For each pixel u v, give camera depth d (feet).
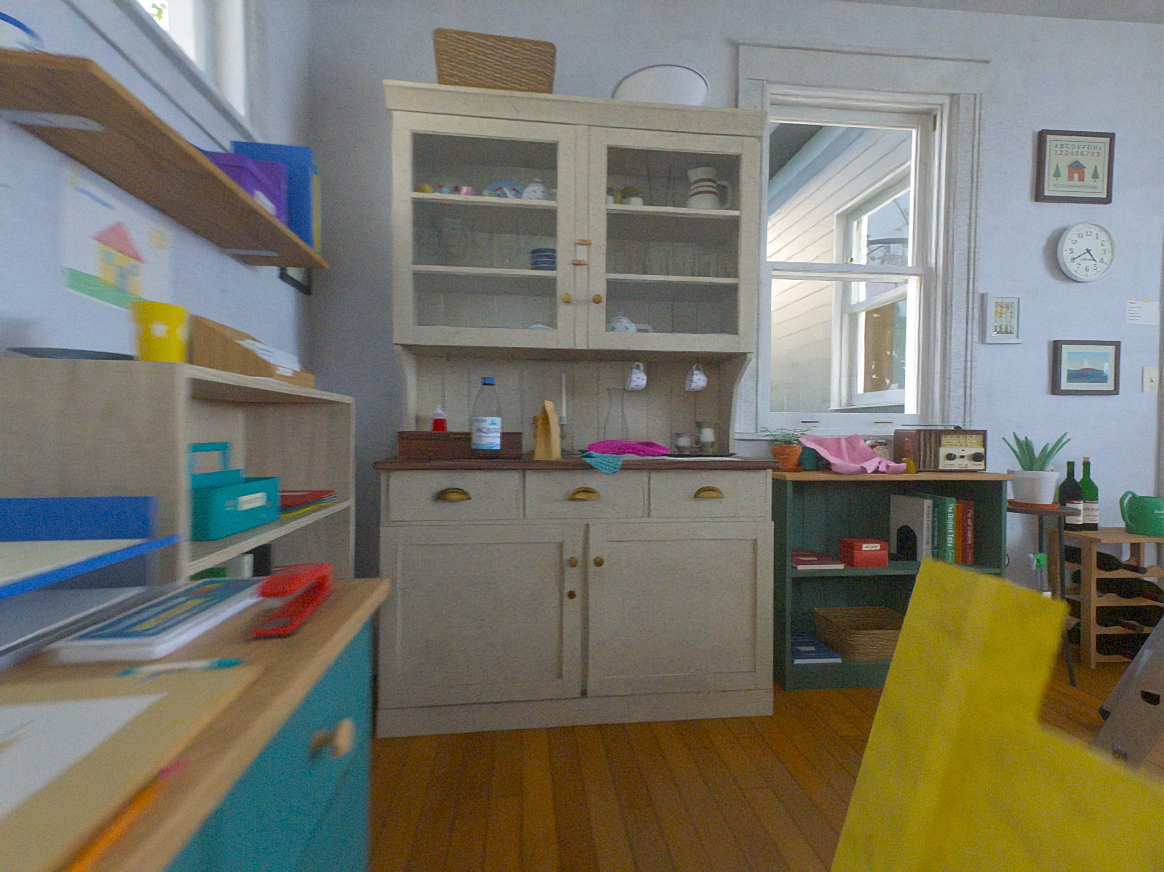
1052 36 7.750
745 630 5.824
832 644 6.962
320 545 5.085
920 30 7.524
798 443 7.371
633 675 5.688
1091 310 7.902
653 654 5.709
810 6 7.336
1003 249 7.728
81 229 3.225
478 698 5.477
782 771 4.933
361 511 6.766
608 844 4.053
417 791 4.625
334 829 1.998
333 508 4.637
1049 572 7.772
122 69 3.578
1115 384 7.885
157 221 3.880
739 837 4.139
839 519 7.479
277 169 4.627
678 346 6.191
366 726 2.409
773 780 4.806
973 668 0.595
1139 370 8.006
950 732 0.594
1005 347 7.759
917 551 7.034
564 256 6.020
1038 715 6.020
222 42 5.073
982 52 7.635
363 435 6.753
